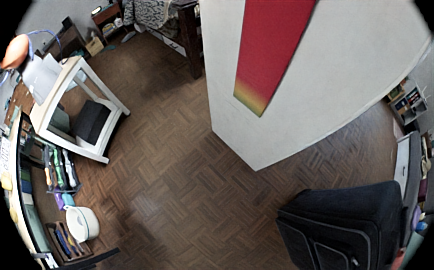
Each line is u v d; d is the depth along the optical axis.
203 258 0.617
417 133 0.513
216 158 0.882
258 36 0.204
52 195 0.596
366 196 0.262
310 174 0.840
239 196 0.791
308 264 0.333
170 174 0.831
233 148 0.857
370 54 0.089
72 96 1.093
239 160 0.880
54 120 0.651
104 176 0.785
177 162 0.863
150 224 0.690
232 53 0.297
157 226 0.688
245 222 0.725
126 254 0.560
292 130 0.323
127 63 1.249
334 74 0.155
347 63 0.126
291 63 0.205
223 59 0.338
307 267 0.339
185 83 1.114
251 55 0.250
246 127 0.517
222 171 0.850
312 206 0.490
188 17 0.623
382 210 0.155
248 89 0.338
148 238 0.645
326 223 0.304
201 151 0.897
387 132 0.994
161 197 0.769
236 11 0.198
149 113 0.998
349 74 0.134
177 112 1.005
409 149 0.626
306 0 0.102
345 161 0.870
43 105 0.283
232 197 0.788
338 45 0.121
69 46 1.055
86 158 0.823
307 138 0.296
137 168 0.832
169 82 1.119
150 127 0.953
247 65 0.280
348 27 0.092
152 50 1.321
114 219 0.666
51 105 0.307
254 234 0.691
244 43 0.239
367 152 0.896
